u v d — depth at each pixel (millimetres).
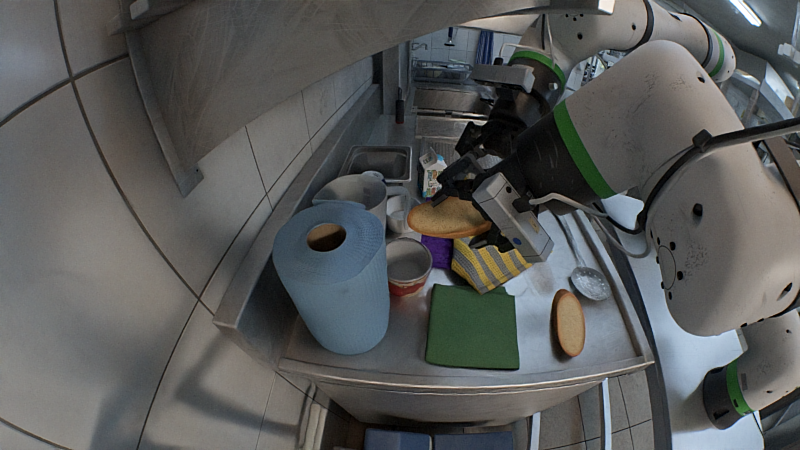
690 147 96
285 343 371
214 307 260
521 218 215
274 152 388
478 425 761
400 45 986
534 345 389
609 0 74
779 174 51
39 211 59
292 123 435
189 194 217
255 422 313
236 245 308
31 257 52
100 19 65
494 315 424
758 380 141
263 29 124
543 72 315
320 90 539
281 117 392
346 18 123
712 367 297
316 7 117
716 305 76
